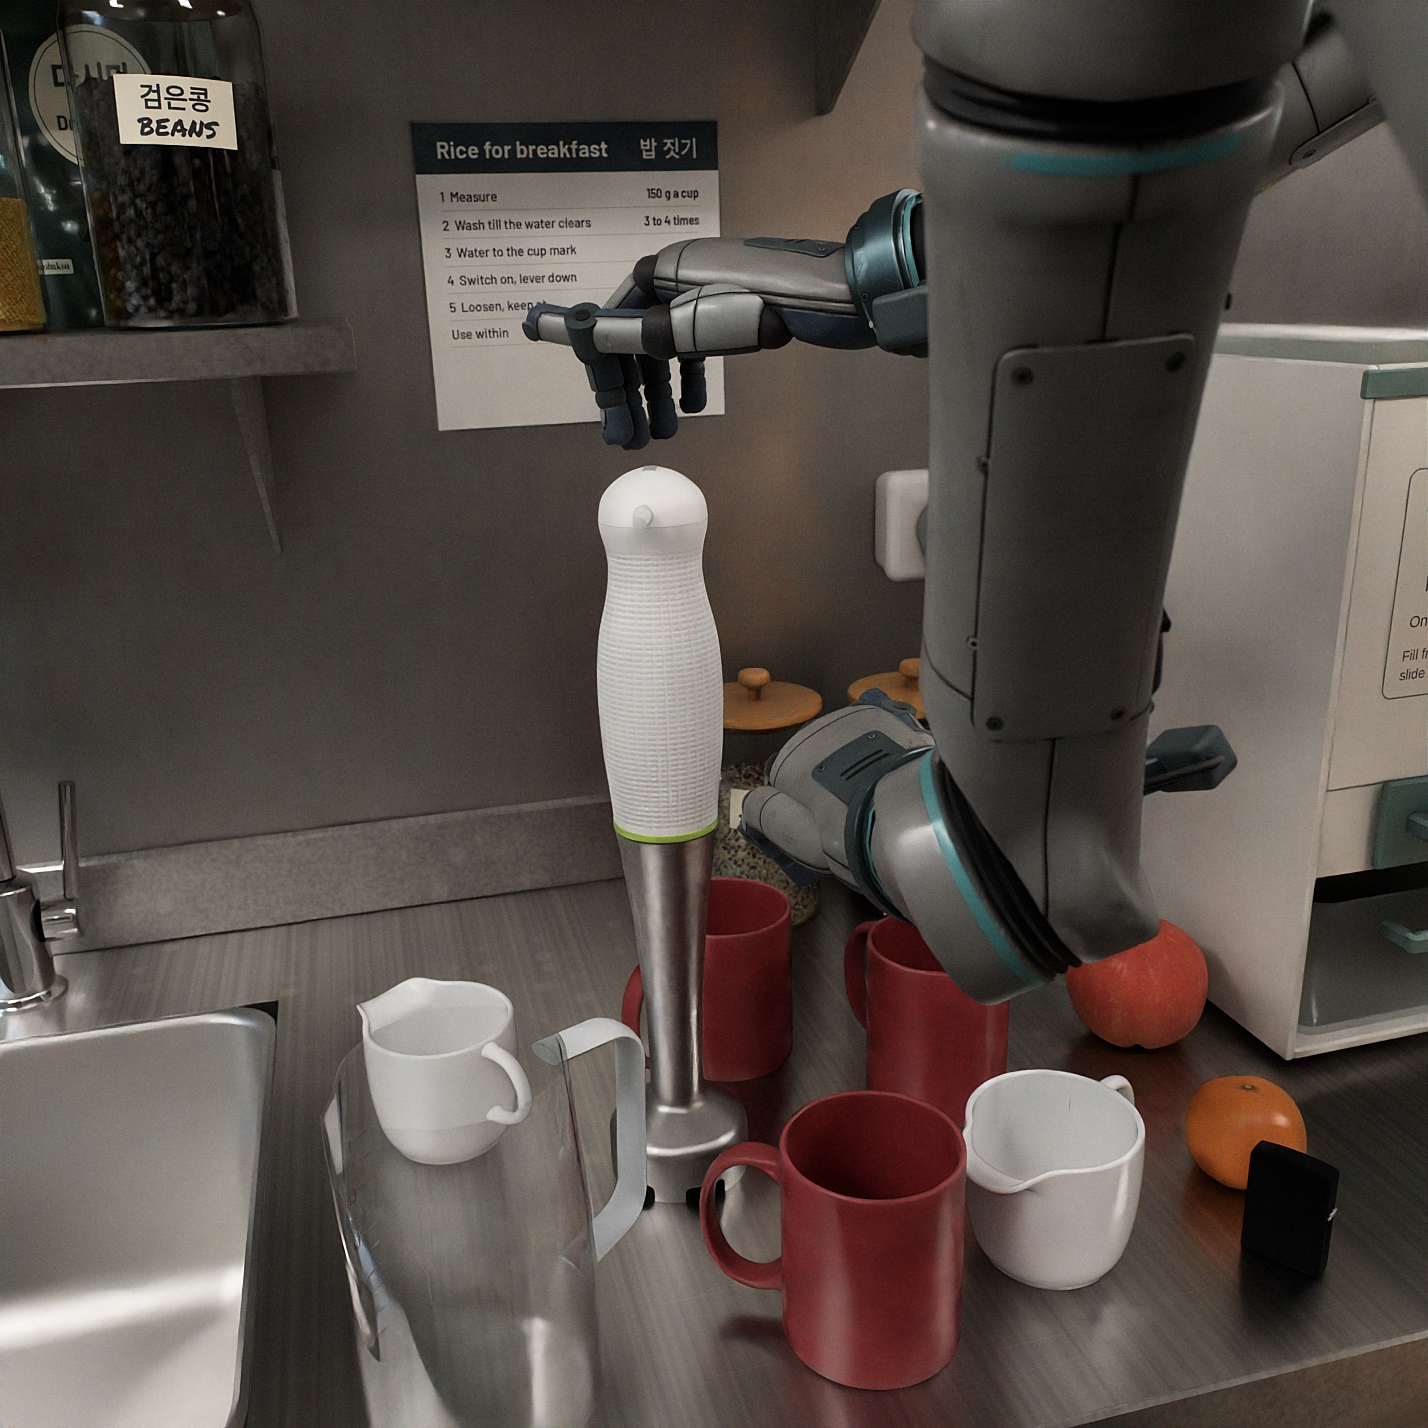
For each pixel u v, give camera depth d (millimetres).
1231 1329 608
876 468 1052
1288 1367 587
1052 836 373
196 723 978
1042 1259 620
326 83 877
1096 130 244
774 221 976
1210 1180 707
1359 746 739
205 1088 914
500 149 912
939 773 405
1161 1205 689
